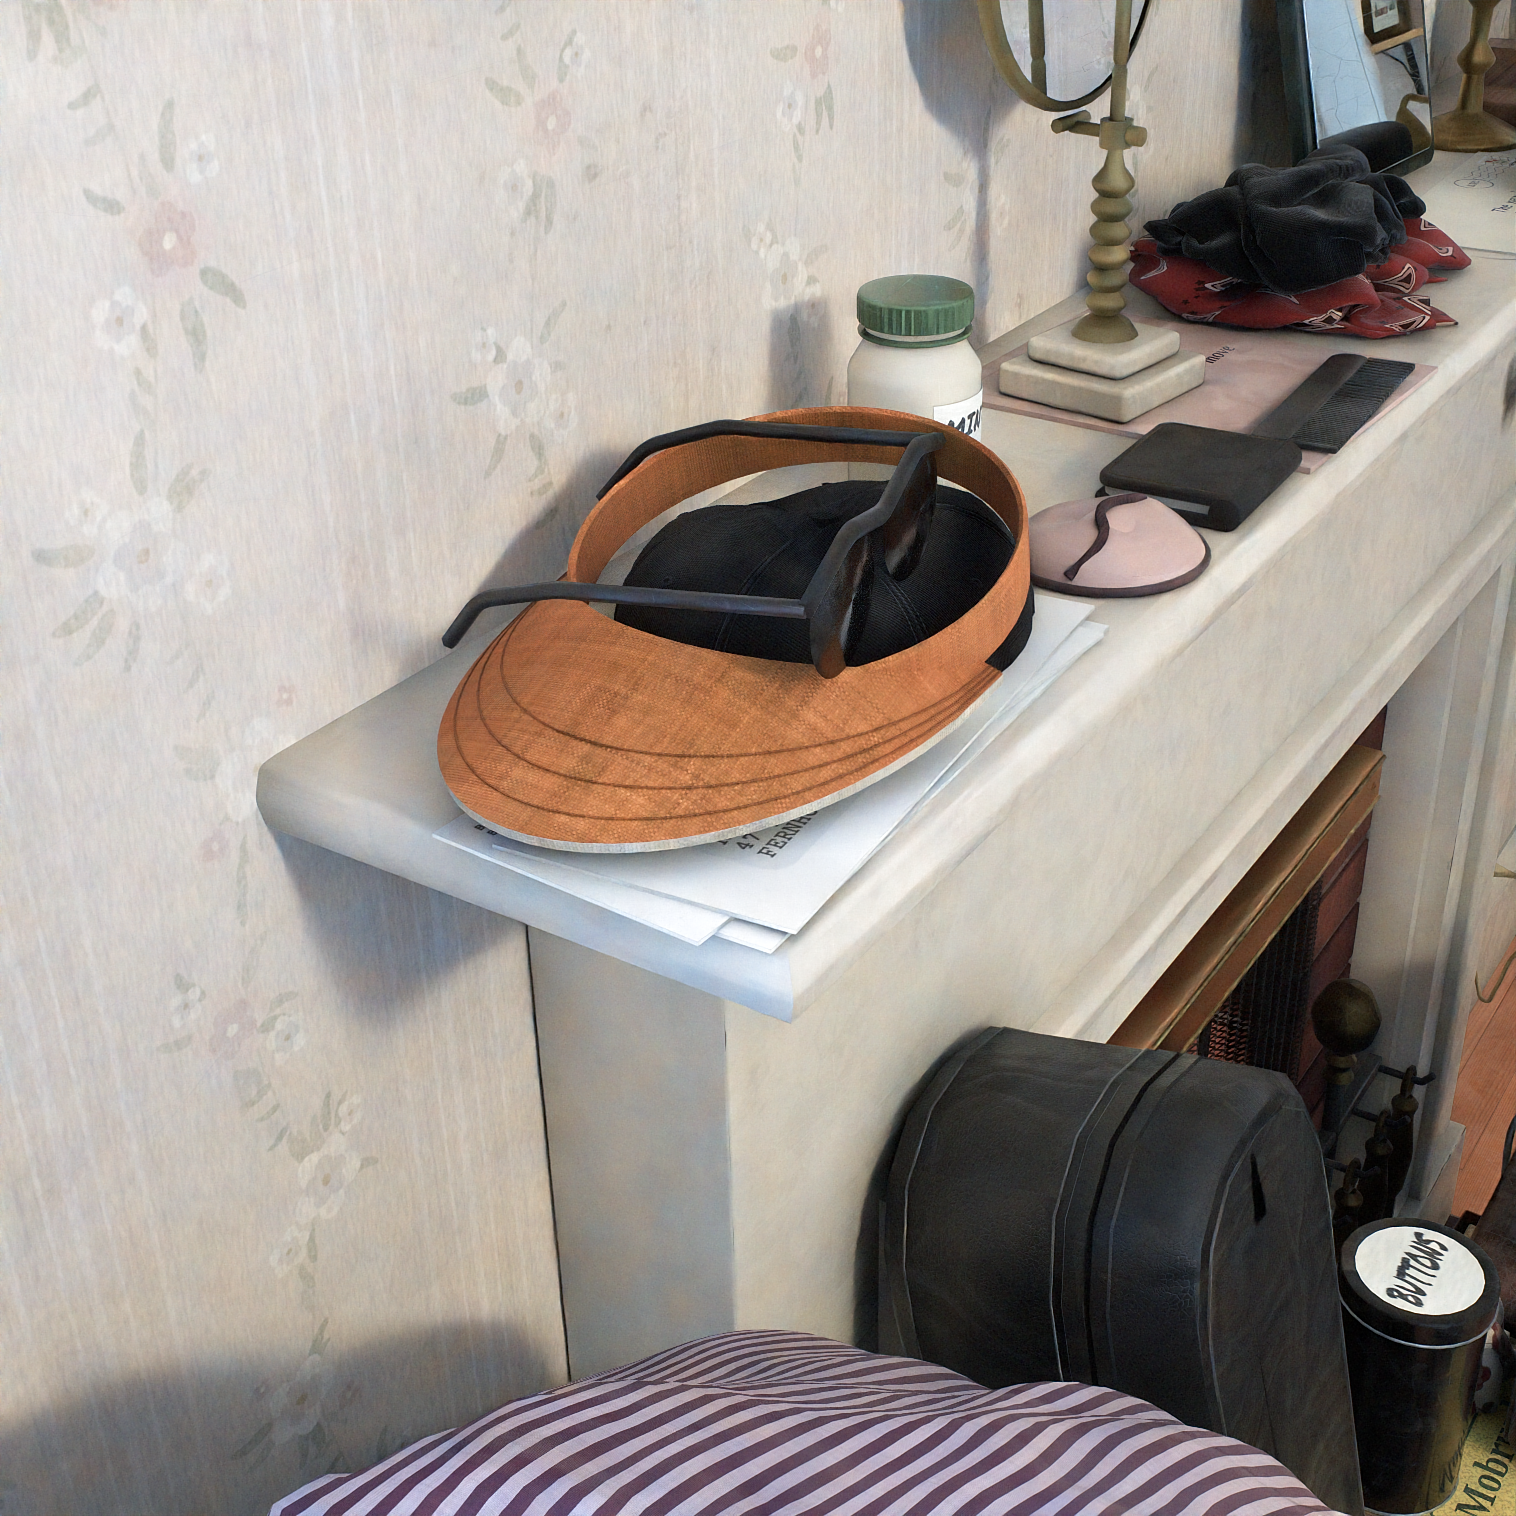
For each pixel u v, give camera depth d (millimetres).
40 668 593
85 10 550
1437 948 1959
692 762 618
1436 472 1493
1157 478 845
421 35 657
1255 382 981
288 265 635
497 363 730
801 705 635
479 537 746
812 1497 513
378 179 658
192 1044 687
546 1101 875
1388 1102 2066
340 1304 794
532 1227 898
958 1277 910
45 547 584
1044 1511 516
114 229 576
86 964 638
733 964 587
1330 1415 991
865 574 647
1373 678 1433
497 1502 494
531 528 771
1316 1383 973
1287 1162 926
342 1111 764
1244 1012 1616
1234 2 1211
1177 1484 539
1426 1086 2094
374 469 690
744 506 739
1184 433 890
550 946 828
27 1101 631
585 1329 932
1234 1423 892
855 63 879
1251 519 842
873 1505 511
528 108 710
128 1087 667
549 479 773
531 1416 529
